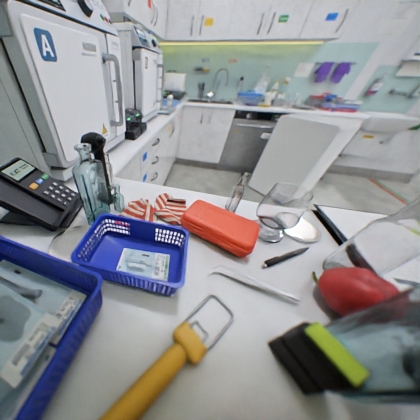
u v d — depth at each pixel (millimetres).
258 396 199
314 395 201
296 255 352
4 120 448
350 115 1778
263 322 259
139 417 173
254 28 1762
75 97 480
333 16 1578
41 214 380
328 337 177
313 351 178
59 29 391
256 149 2254
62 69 420
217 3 1731
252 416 188
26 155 505
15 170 398
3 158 545
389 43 1771
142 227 354
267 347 236
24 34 327
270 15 1680
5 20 305
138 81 964
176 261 337
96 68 540
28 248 273
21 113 418
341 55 1908
